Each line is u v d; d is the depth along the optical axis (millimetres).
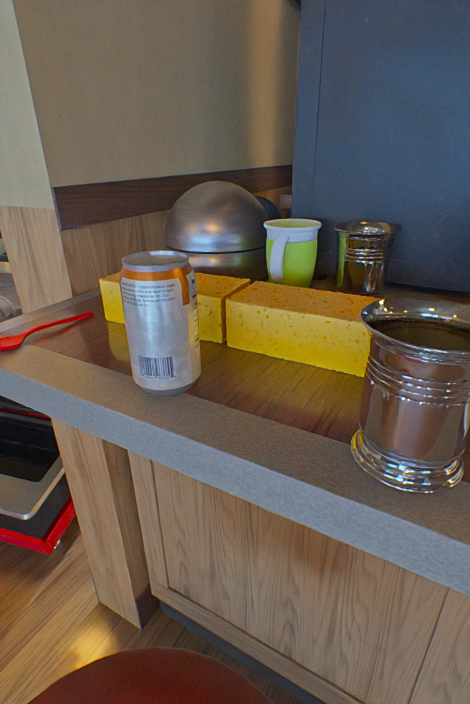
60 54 556
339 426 332
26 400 433
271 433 326
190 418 346
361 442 298
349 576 665
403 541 254
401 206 569
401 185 559
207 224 622
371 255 533
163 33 706
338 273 573
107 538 952
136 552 978
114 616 1101
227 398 372
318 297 447
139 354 355
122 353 458
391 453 265
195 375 379
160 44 706
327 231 634
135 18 649
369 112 543
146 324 338
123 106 666
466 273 561
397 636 665
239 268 650
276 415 347
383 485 274
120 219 712
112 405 366
